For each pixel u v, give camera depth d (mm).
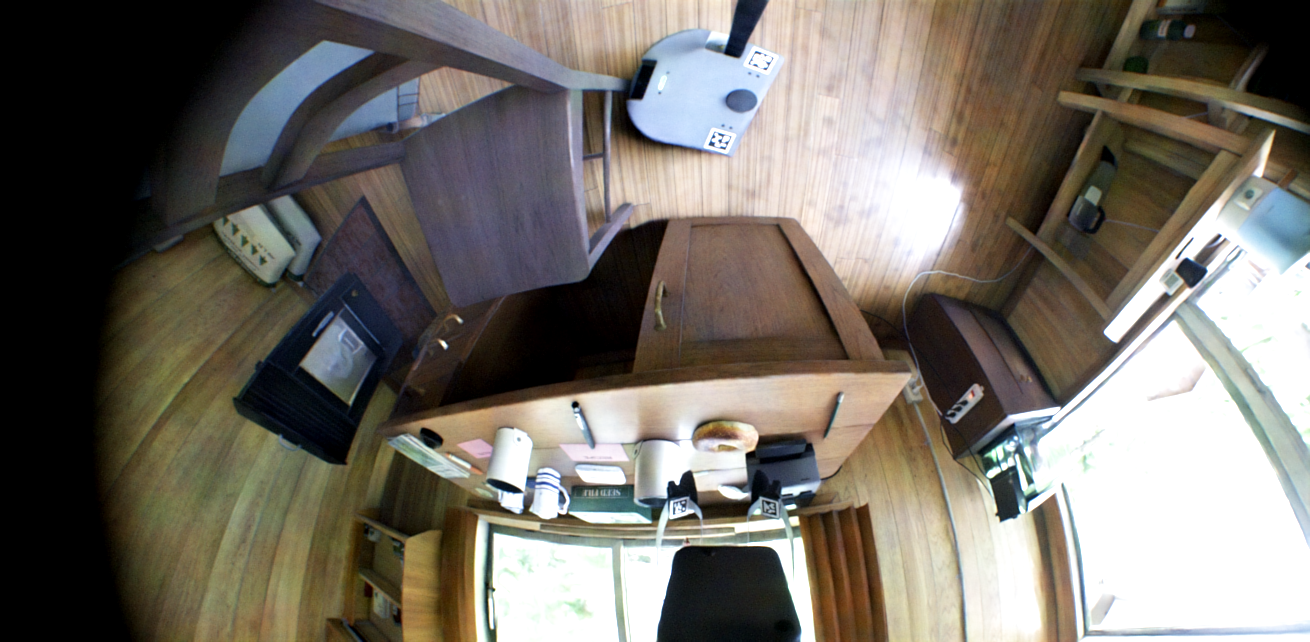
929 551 814
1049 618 503
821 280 527
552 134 189
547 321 865
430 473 858
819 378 371
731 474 656
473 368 483
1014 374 774
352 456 470
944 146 421
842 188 668
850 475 975
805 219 788
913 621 681
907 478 965
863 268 968
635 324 1135
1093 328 446
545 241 363
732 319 463
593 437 447
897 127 416
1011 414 652
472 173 172
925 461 1000
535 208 296
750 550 103
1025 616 563
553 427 405
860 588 692
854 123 441
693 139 423
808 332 452
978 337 874
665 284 462
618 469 562
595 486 656
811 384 381
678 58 209
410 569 435
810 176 638
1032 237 492
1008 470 686
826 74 299
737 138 432
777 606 72
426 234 205
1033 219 517
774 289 513
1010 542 777
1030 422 708
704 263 563
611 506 631
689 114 356
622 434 448
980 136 322
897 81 264
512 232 316
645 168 569
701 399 387
